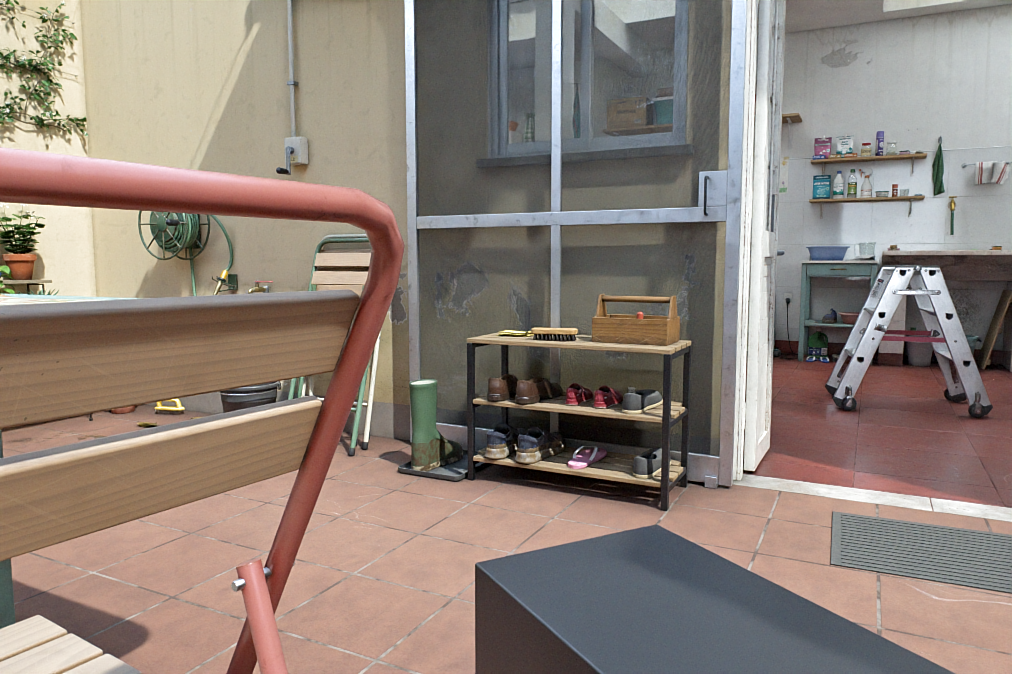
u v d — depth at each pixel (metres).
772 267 2.904
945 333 3.688
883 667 0.608
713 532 2.113
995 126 5.425
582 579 0.777
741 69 2.370
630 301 2.456
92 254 4.076
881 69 5.731
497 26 2.868
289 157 3.257
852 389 3.852
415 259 3.017
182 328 0.371
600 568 0.805
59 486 0.363
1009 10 5.323
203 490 0.449
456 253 2.940
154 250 3.848
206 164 3.616
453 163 2.908
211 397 3.748
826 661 0.617
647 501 2.386
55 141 3.863
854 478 2.638
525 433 2.749
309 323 0.445
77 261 4.000
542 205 2.808
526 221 2.771
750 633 0.664
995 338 5.210
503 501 2.387
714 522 2.194
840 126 5.900
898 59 5.672
